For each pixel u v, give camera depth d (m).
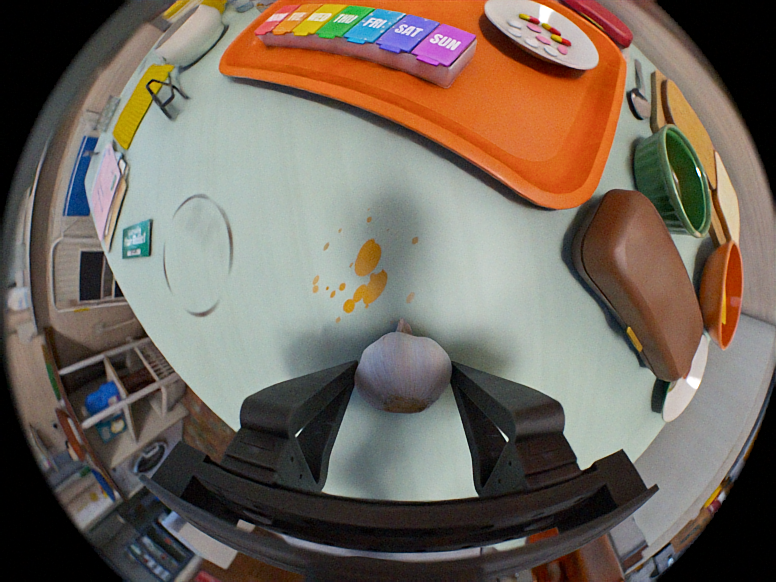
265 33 0.102
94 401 0.448
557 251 0.131
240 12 0.121
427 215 0.139
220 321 0.169
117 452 0.518
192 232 0.162
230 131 0.146
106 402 0.516
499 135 0.122
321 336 0.158
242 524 0.844
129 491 0.546
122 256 0.180
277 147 0.144
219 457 1.235
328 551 0.296
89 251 0.479
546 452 0.053
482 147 0.120
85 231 0.438
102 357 0.600
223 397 0.182
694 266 0.105
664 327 0.082
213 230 0.159
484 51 0.110
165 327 0.183
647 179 0.095
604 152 0.096
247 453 0.055
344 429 0.167
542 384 0.144
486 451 0.085
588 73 0.097
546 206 0.110
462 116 0.123
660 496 0.137
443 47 0.093
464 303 0.143
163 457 0.977
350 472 0.175
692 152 0.058
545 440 0.057
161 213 0.166
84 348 0.615
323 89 0.113
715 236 0.083
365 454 0.169
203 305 0.170
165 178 0.161
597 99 0.098
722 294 0.062
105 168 0.166
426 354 0.112
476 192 0.133
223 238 0.159
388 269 0.146
